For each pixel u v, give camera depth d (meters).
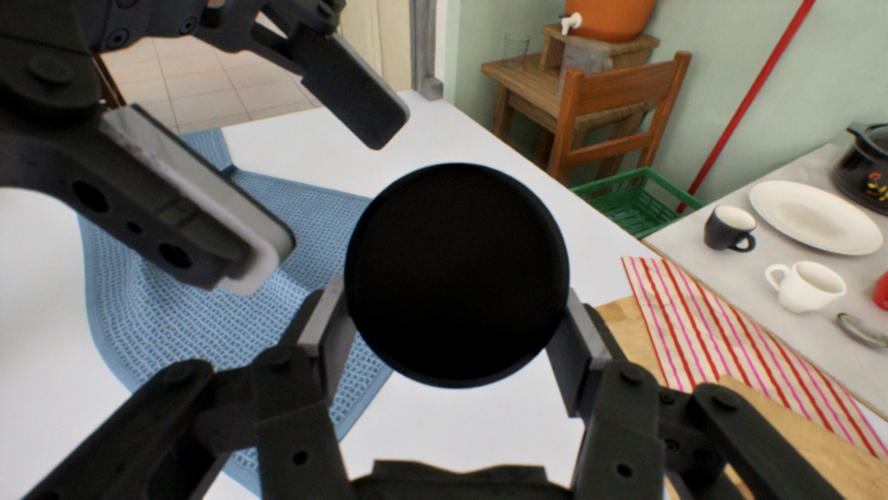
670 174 1.296
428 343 0.106
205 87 2.671
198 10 0.108
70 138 0.062
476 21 1.211
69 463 0.062
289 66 0.140
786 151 1.006
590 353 0.096
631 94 0.940
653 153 1.111
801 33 0.903
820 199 0.718
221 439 0.083
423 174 0.108
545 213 0.110
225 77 2.803
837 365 0.483
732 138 1.101
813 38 0.889
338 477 0.058
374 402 0.367
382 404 0.366
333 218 0.545
